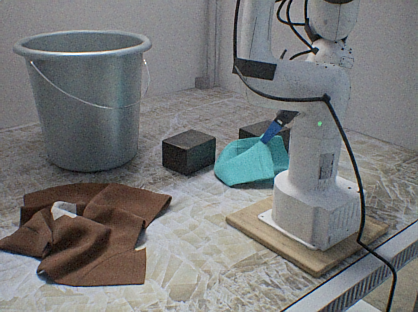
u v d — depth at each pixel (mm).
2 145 1164
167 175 1027
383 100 1204
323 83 706
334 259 739
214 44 1618
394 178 1031
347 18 808
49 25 1262
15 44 954
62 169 1046
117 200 879
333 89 706
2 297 666
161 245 788
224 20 1576
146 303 660
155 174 1030
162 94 1581
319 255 748
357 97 1260
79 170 1022
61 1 1262
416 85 1128
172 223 850
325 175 762
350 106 1284
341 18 806
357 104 1265
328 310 682
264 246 789
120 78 958
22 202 910
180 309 650
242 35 733
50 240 723
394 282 736
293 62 733
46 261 710
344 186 803
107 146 1007
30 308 647
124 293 678
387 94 1191
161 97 1549
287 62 734
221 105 1482
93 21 1339
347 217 771
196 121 1344
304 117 744
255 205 889
